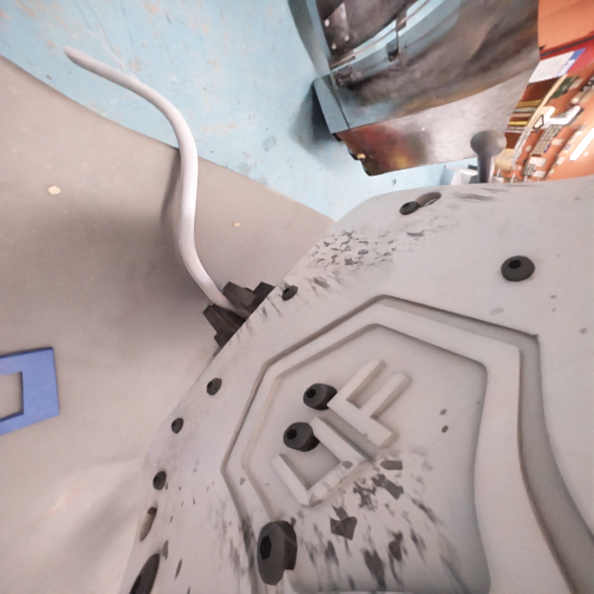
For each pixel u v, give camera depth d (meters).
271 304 0.060
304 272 0.059
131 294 0.109
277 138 1.265
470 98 0.879
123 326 0.112
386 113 1.013
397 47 1.005
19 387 0.082
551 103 6.453
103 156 0.073
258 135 1.171
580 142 6.165
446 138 1.143
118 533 0.174
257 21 0.869
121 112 0.704
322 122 1.430
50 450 0.102
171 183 0.099
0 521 0.104
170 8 0.697
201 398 0.055
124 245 0.097
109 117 0.689
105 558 0.177
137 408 0.136
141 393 0.135
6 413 0.083
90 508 0.139
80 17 0.598
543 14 1.726
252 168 1.262
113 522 0.163
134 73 0.683
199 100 0.860
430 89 0.936
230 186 0.121
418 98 0.955
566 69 1.710
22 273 0.070
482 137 0.148
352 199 2.127
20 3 0.553
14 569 0.123
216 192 0.117
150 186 0.093
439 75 0.924
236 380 0.050
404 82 0.984
